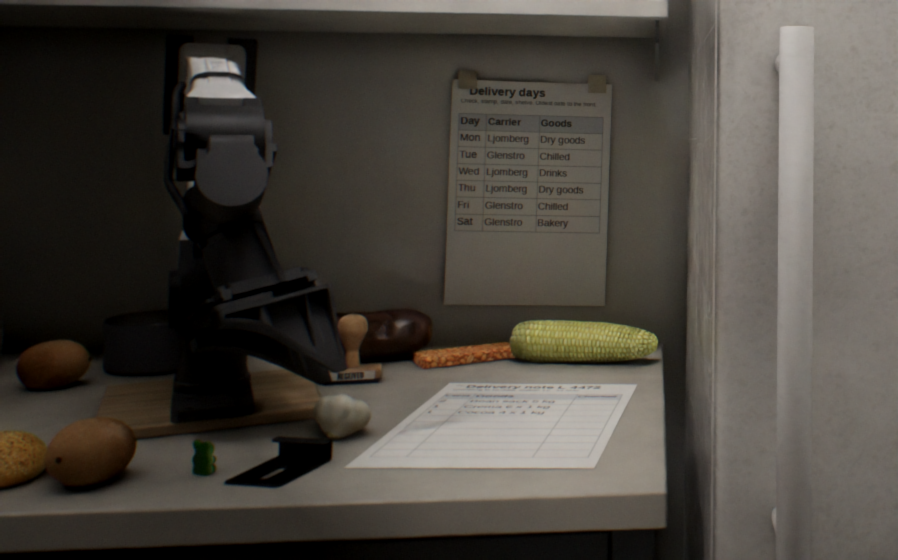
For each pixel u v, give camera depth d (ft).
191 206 3.203
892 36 2.377
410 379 3.969
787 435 2.130
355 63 4.603
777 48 2.345
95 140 4.468
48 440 3.167
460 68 4.656
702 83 3.219
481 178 4.633
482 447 3.125
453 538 2.743
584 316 4.690
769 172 2.336
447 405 3.590
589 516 2.736
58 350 3.758
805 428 2.136
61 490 2.734
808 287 2.147
